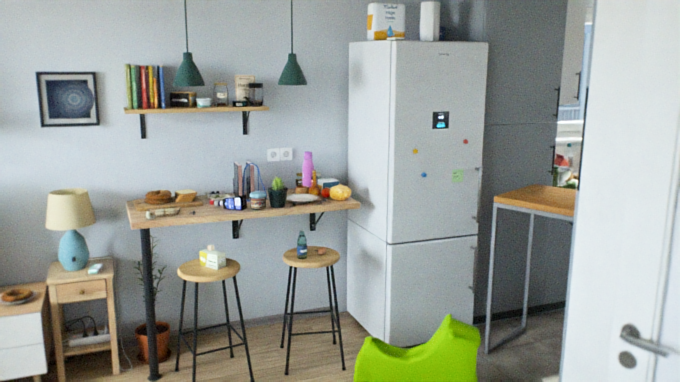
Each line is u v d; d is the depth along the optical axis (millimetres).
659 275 1542
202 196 3667
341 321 4089
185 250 3732
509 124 3730
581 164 2305
